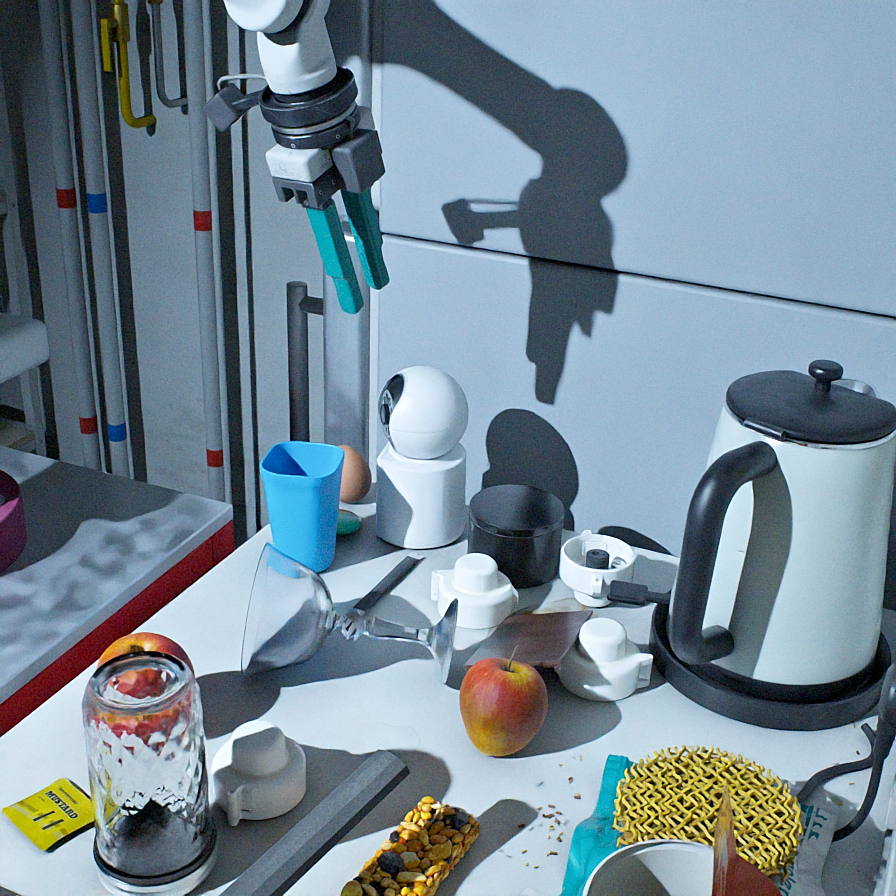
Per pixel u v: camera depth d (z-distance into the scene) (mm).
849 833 731
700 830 684
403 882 687
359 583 1004
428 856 705
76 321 2235
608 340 1077
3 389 2514
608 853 702
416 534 1047
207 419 2187
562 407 1123
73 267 2192
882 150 918
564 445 1137
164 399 2330
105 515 1097
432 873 694
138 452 2415
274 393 2209
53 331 2388
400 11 1041
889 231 938
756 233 984
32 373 2368
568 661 874
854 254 957
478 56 1027
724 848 564
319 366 2142
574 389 1110
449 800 771
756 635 835
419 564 1035
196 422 2317
